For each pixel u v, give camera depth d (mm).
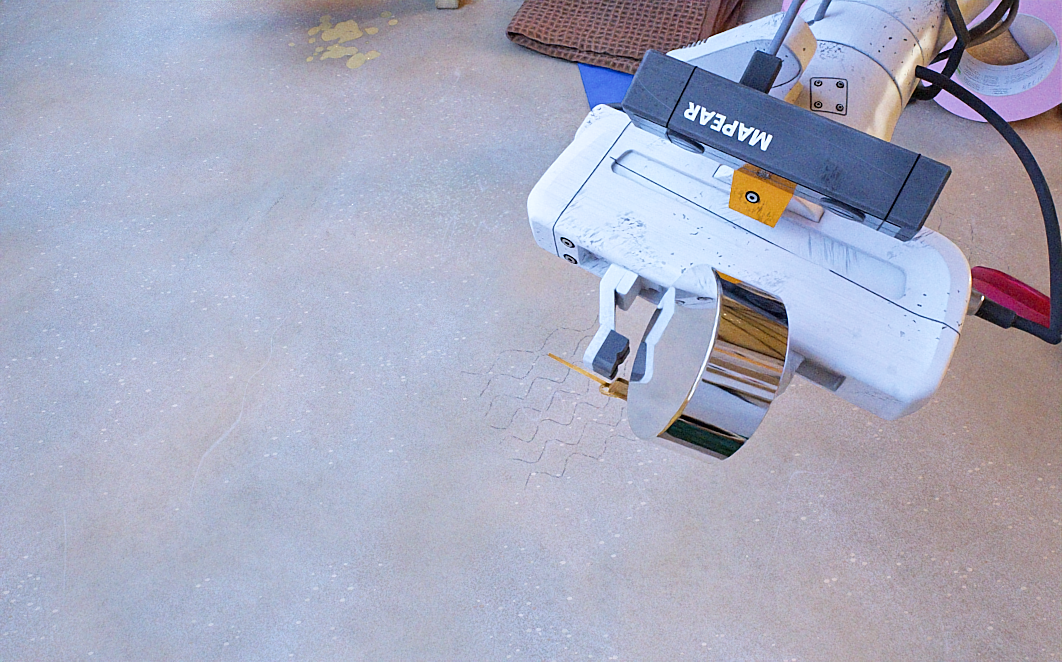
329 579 466
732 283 288
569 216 370
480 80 763
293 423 532
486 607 455
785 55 324
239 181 680
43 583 467
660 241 360
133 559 475
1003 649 436
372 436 525
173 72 779
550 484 501
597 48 769
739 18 823
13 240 641
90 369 561
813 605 453
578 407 536
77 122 733
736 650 438
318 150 704
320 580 466
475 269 614
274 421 533
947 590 457
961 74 697
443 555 474
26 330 584
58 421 535
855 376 329
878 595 456
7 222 654
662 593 458
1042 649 436
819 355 333
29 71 784
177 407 541
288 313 590
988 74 710
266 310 592
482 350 566
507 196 664
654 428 291
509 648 441
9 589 465
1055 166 676
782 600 455
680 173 375
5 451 522
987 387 541
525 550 475
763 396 275
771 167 299
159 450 521
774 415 530
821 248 352
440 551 476
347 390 547
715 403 274
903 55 373
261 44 806
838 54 365
